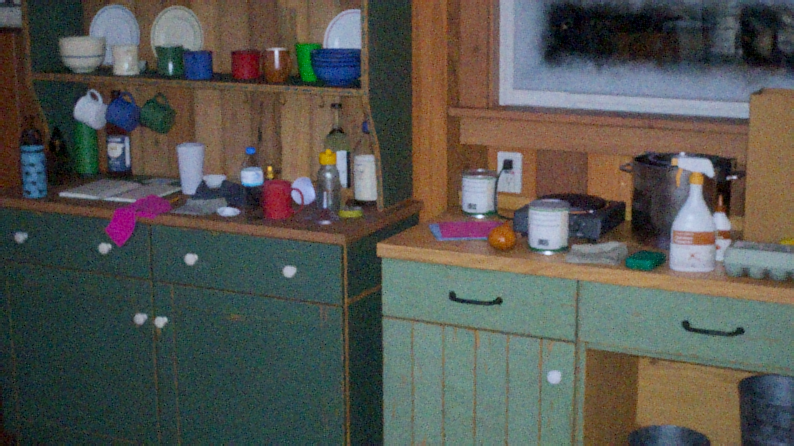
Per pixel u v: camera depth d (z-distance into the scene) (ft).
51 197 12.983
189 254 12.026
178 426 12.624
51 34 13.647
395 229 12.311
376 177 12.112
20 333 13.359
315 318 11.652
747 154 10.412
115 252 12.535
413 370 11.150
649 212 10.683
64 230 12.771
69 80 13.210
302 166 13.210
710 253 9.933
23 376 13.465
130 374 12.798
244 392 12.210
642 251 10.306
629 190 11.769
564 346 10.471
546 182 12.116
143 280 12.450
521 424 10.788
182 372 12.497
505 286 10.599
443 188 12.606
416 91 12.526
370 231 11.733
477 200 11.896
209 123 13.615
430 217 12.734
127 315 12.662
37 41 13.465
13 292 13.286
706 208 9.902
